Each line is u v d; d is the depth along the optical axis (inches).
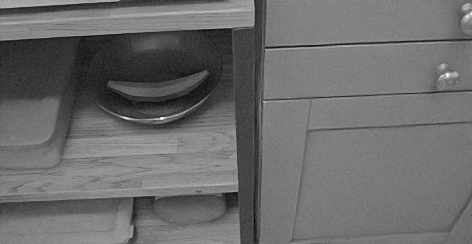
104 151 32.64
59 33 20.81
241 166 29.20
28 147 29.03
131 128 33.85
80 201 40.83
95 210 40.27
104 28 20.74
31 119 29.98
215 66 34.49
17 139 28.86
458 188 37.13
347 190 36.50
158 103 34.89
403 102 28.57
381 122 29.92
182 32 36.41
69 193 30.79
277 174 33.79
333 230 41.44
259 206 38.25
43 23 20.35
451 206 39.28
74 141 33.23
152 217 43.67
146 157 32.26
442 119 29.98
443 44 25.14
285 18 23.40
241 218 34.12
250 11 20.44
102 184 30.99
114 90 33.61
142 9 20.53
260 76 28.09
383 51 25.35
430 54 25.66
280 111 28.67
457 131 31.51
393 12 23.40
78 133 33.66
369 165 34.05
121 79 35.74
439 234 42.49
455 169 35.03
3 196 30.74
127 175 31.39
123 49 36.18
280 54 25.19
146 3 20.79
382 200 37.92
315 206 38.11
